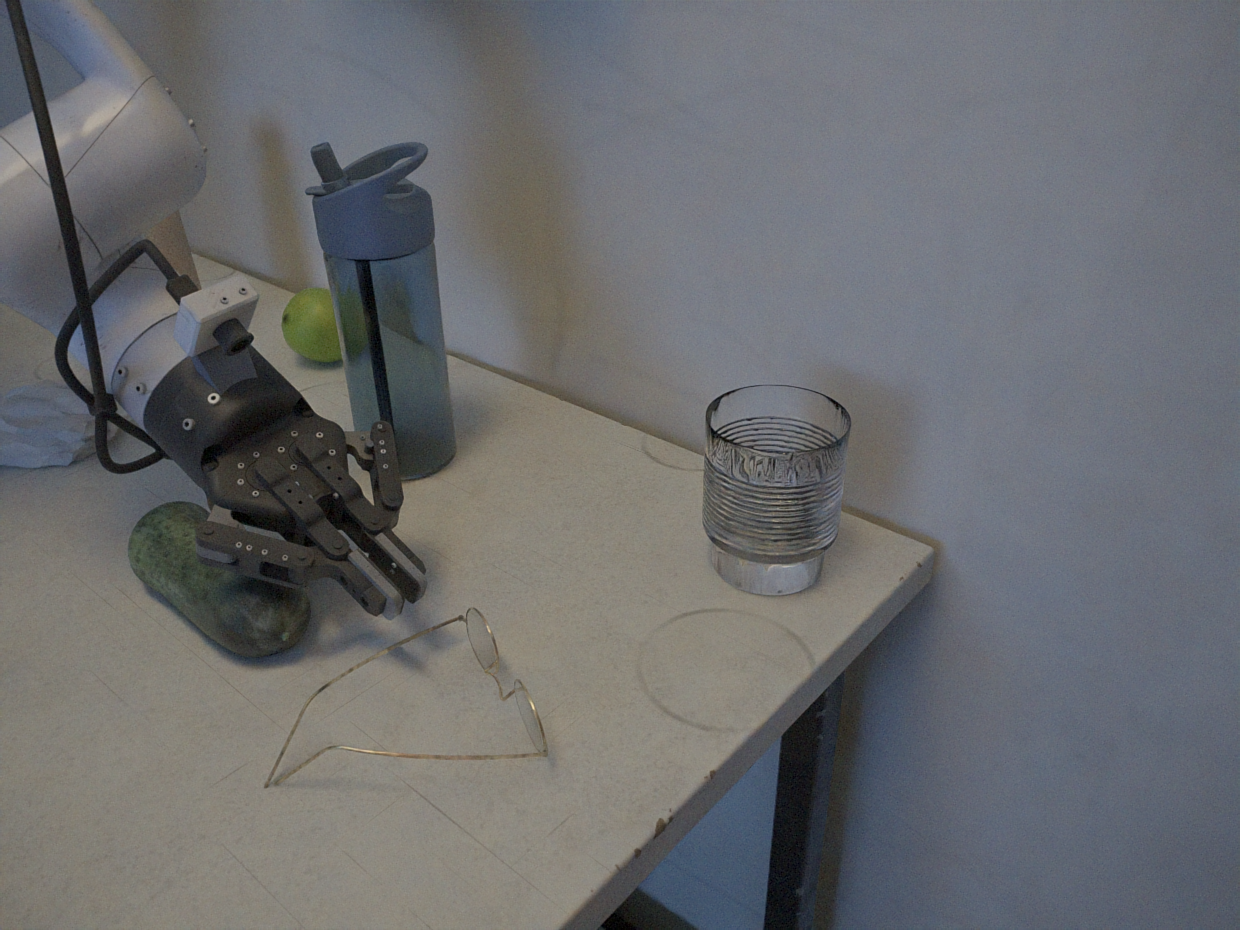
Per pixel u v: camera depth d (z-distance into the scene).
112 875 0.444
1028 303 0.553
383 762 0.496
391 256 0.638
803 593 0.605
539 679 0.545
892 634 0.713
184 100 1.068
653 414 0.785
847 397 0.657
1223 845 0.607
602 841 0.454
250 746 0.507
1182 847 0.626
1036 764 0.675
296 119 0.946
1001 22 0.505
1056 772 0.667
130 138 0.507
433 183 0.850
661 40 0.642
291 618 0.547
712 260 0.685
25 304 0.516
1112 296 0.522
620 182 0.712
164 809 0.474
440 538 0.661
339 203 0.618
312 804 0.475
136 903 0.431
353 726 0.517
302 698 0.535
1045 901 0.718
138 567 0.592
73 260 0.447
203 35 0.994
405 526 0.674
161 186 0.524
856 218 0.601
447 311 0.909
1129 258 0.509
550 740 0.506
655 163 0.685
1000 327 0.569
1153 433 0.536
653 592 0.608
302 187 0.986
